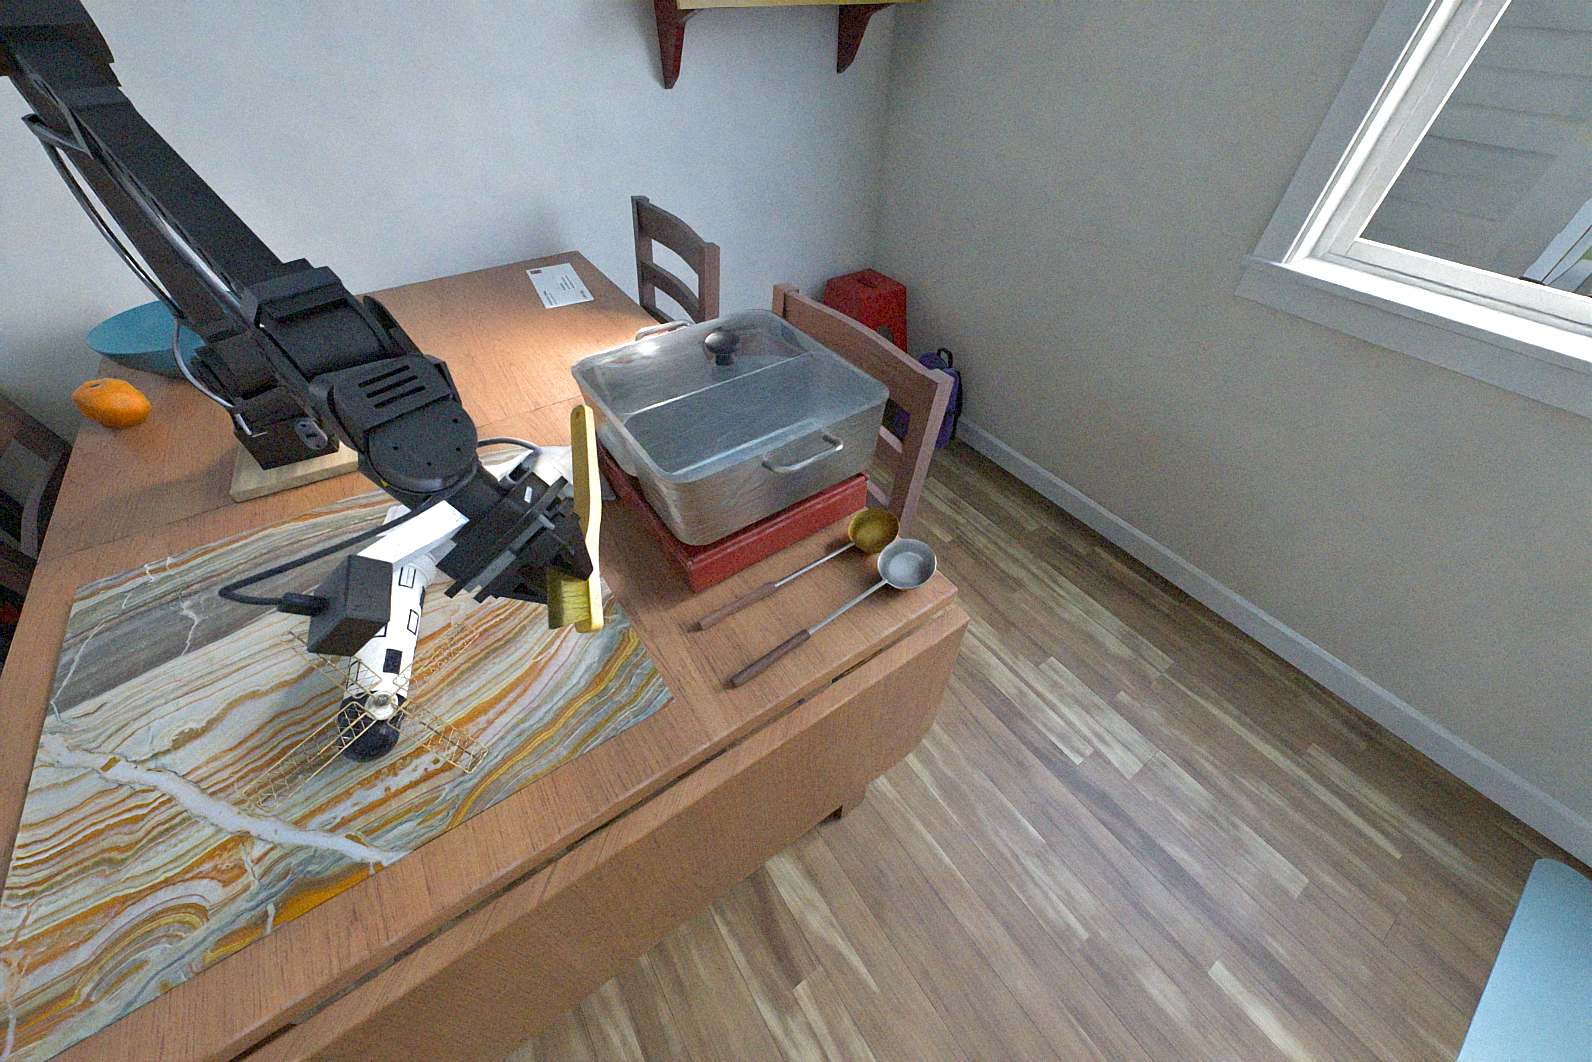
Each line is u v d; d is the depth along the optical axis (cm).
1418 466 116.8
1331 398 124.0
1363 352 116.8
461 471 38.0
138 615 68.2
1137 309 149.7
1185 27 119.3
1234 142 120.2
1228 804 126.8
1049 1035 99.3
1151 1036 99.4
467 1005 54.5
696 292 189.1
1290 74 109.5
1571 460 100.1
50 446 104.4
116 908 47.5
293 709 60.0
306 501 82.8
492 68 129.2
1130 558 178.5
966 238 184.3
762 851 80.0
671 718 60.1
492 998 56.8
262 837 51.4
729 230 183.2
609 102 145.4
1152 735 137.9
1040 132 152.0
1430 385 110.7
